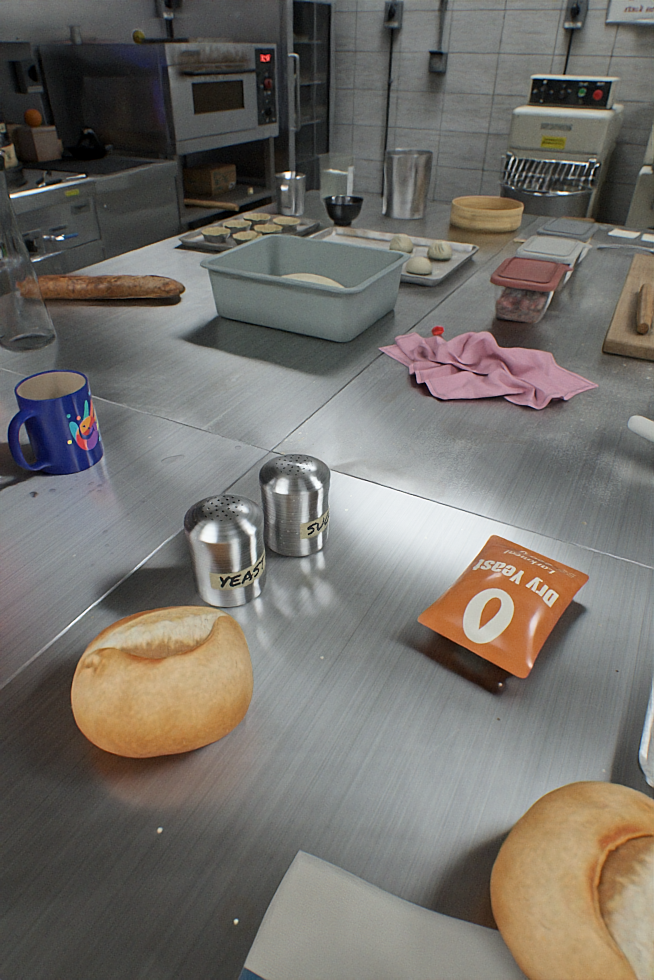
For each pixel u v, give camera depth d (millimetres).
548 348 1059
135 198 2624
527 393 909
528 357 974
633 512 689
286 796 427
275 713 481
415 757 451
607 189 3532
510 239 1652
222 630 464
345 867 390
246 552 540
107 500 703
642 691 498
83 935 358
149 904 372
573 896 313
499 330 1124
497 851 398
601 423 851
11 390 923
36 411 691
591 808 355
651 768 438
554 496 713
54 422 701
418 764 447
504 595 533
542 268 1170
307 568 614
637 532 661
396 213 1829
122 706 418
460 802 424
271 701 490
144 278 1223
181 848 399
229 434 822
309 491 581
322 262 1256
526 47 3369
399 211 1823
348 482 733
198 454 782
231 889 379
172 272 1398
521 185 3294
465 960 348
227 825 411
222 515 535
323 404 892
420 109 3787
